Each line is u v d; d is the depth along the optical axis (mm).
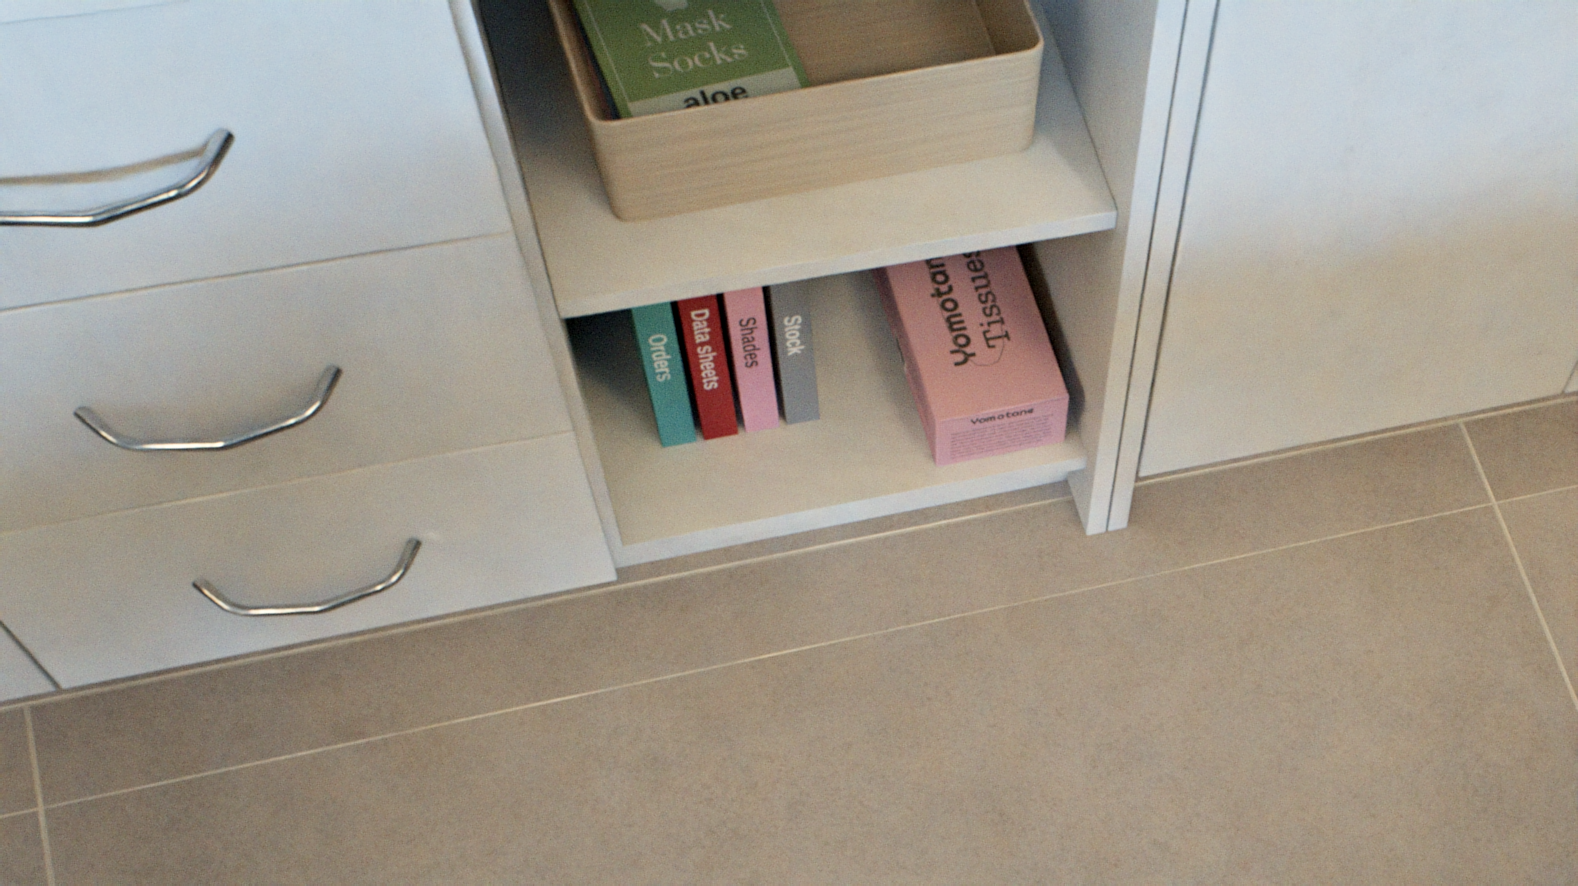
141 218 1118
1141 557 1787
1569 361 1769
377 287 1225
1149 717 1730
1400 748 1756
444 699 1640
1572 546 1859
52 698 1592
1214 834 1700
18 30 985
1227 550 1802
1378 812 1730
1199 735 1731
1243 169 1381
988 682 1720
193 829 1571
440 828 1601
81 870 1546
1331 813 1723
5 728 1577
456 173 1160
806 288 1514
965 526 1771
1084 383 1645
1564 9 1332
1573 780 1770
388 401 1325
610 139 1268
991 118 1373
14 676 1477
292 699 1621
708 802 1642
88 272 1142
